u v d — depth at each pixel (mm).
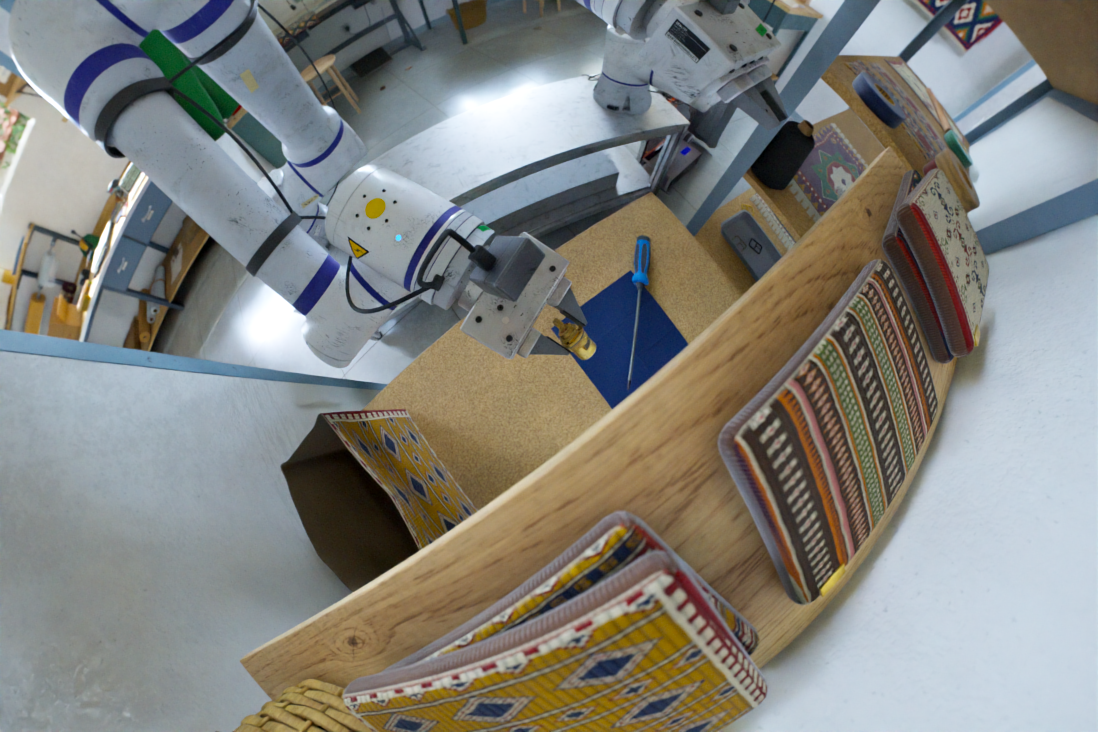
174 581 113
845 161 443
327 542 361
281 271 259
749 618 109
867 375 94
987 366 83
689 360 117
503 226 1089
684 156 1175
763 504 95
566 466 115
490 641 81
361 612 110
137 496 115
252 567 229
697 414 116
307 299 300
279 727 50
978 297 75
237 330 1273
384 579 112
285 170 441
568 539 113
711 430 115
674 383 117
